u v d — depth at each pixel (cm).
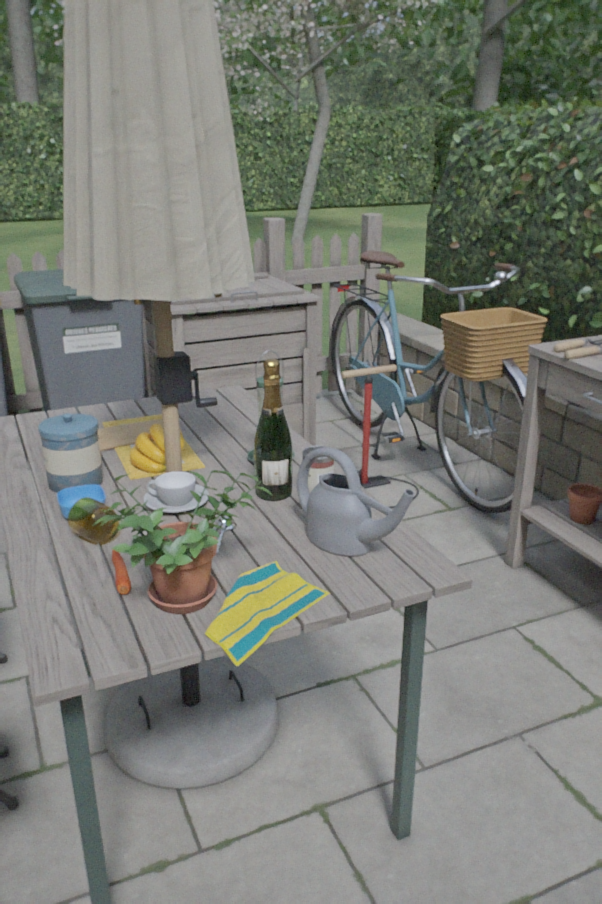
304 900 163.4
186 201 144.0
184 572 129.4
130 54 136.3
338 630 251.5
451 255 470.5
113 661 121.5
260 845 176.0
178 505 169.7
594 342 256.3
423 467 372.8
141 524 116.5
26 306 339.4
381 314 377.6
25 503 172.9
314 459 154.7
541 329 298.9
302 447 203.3
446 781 193.2
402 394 374.2
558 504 280.7
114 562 146.3
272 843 176.5
